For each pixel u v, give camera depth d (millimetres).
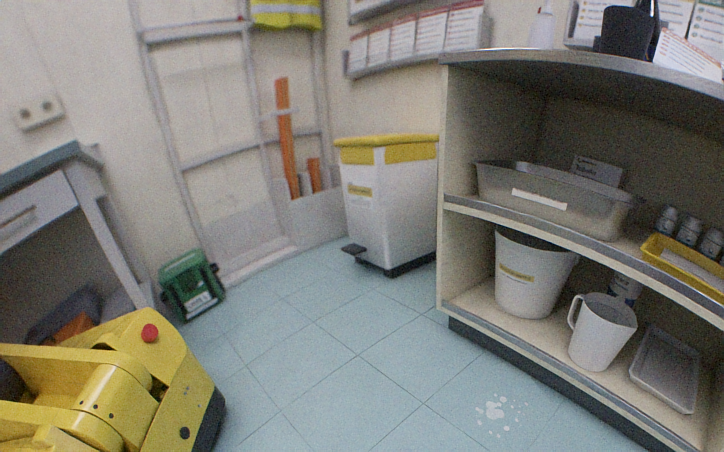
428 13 517
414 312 1036
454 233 733
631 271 470
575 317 908
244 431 680
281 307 1037
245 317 994
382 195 891
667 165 558
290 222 1246
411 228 1088
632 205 450
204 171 830
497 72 412
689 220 562
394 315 1019
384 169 821
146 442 376
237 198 1053
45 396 276
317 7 551
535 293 784
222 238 1106
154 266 883
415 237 1136
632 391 719
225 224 1076
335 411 745
